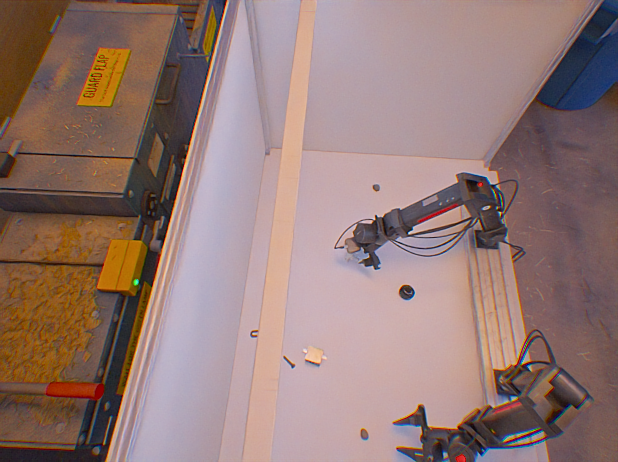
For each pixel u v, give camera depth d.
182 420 0.798
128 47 1.294
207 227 0.877
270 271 0.609
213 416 1.063
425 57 1.227
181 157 1.440
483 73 1.262
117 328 1.027
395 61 1.249
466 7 1.080
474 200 1.058
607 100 2.702
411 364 1.279
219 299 1.035
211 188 0.887
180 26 1.408
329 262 1.443
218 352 1.067
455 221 1.511
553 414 0.849
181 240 0.656
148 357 0.569
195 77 1.598
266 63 1.298
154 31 1.328
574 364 1.942
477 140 1.537
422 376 1.262
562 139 2.561
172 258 0.638
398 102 1.398
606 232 2.259
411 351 1.297
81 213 1.138
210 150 0.859
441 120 1.458
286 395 1.243
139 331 1.141
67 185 1.055
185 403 0.809
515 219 2.305
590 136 2.567
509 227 2.283
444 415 1.212
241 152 1.184
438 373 1.266
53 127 1.145
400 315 1.351
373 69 1.283
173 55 1.352
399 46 1.201
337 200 1.562
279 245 0.628
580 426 1.823
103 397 0.963
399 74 1.292
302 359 1.291
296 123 0.742
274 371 0.542
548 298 2.091
